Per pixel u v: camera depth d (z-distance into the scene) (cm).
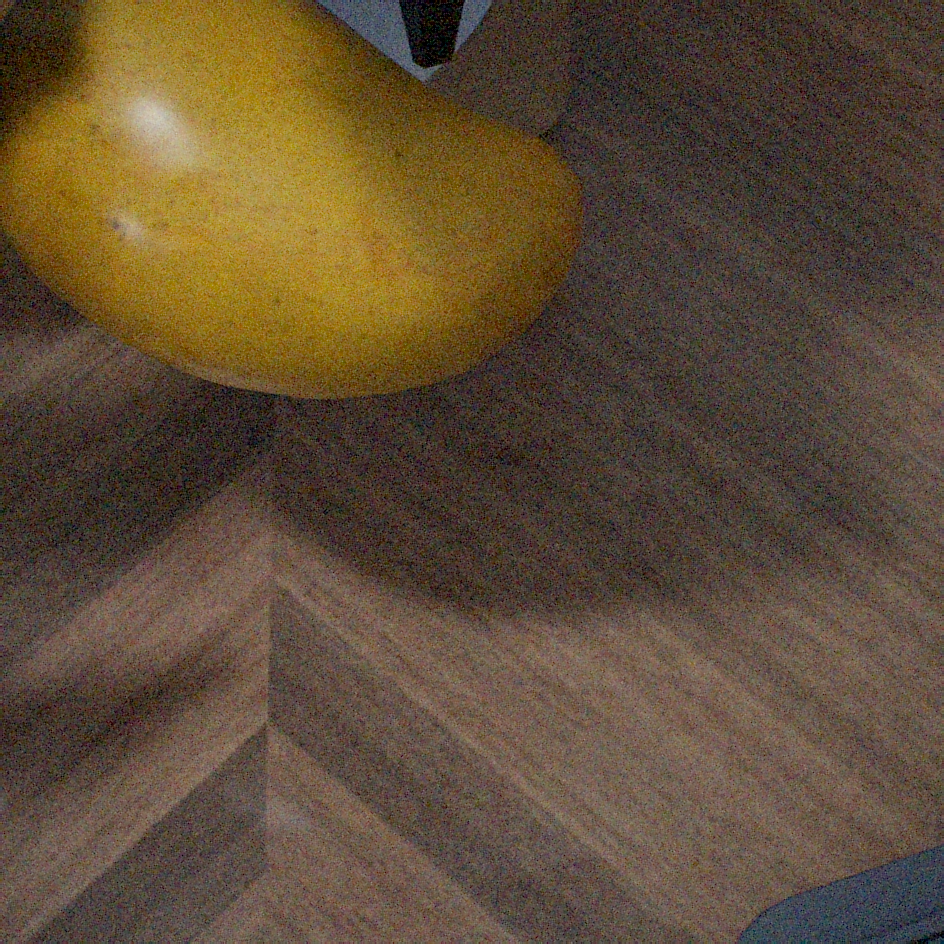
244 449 48.1
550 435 48.0
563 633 45.5
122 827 43.5
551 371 48.9
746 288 49.9
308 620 45.8
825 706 44.4
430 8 38.0
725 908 42.2
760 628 45.4
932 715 44.2
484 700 44.7
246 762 44.2
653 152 52.1
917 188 51.3
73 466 48.0
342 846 43.1
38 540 47.1
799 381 48.6
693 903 42.3
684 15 54.4
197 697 45.0
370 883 42.7
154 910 42.6
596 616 45.6
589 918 42.2
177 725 44.6
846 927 41.6
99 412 48.7
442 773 43.9
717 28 54.2
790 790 43.4
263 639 45.6
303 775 44.0
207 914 42.5
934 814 43.1
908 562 46.1
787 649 45.1
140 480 47.8
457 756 44.1
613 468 47.5
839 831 43.0
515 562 46.4
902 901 41.8
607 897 42.4
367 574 46.4
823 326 49.3
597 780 43.7
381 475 47.6
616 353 49.1
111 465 48.0
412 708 44.7
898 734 44.0
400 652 45.4
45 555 46.9
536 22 48.9
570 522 46.9
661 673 44.9
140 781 44.0
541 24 49.0
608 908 42.3
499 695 44.8
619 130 52.5
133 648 45.6
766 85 53.1
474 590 46.1
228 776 44.0
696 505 47.0
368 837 43.2
